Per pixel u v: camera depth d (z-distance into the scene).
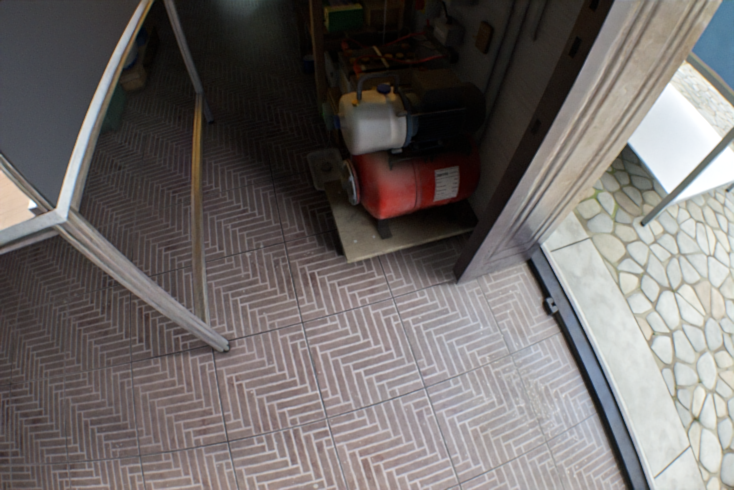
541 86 0.815
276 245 1.349
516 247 1.130
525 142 0.695
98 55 0.514
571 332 1.160
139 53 1.916
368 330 1.189
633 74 0.518
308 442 0.987
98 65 0.514
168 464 0.906
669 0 0.373
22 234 0.374
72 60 0.423
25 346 1.041
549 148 0.645
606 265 1.355
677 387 1.064
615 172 1.671
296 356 1.131
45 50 0.346
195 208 1.177
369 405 1.057
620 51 0.461
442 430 1.019
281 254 1.330
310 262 1.317
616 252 1.393
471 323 1.212
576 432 1.000
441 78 0.853
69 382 0.999
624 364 1.123
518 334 1.192
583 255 1.376
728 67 0.814
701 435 0.944
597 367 1.088
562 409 1.046
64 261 1.259
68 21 0.402
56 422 0.912
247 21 2.381
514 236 1.031
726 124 2.176
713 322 1.204
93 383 1.012
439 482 0.931
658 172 1.371
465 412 1.049
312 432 1.004
